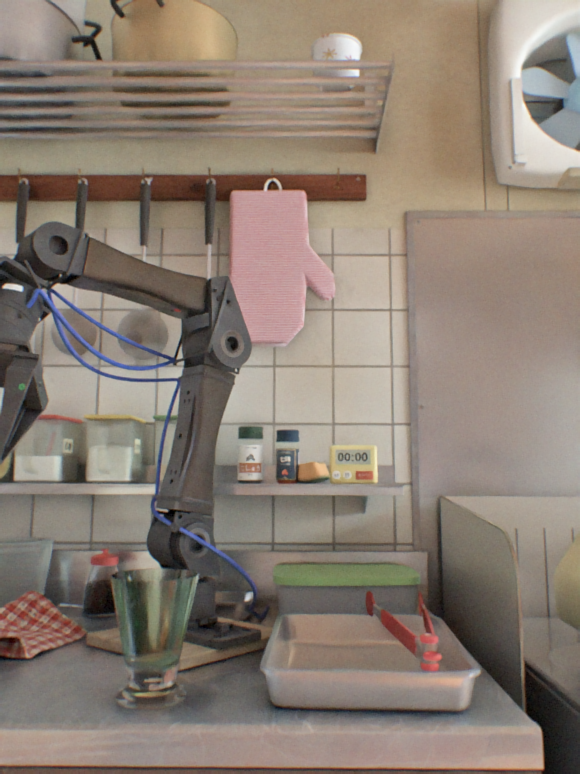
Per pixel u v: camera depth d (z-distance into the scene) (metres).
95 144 1.254
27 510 1.154
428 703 0.625
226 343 0.928
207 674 0.743
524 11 1.226
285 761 0.581
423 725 0.590
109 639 0.839
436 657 0.615
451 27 1.284
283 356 1.192
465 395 1.176
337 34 1.064
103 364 1.192
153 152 1.251
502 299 1.201
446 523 1.083
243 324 0.942
